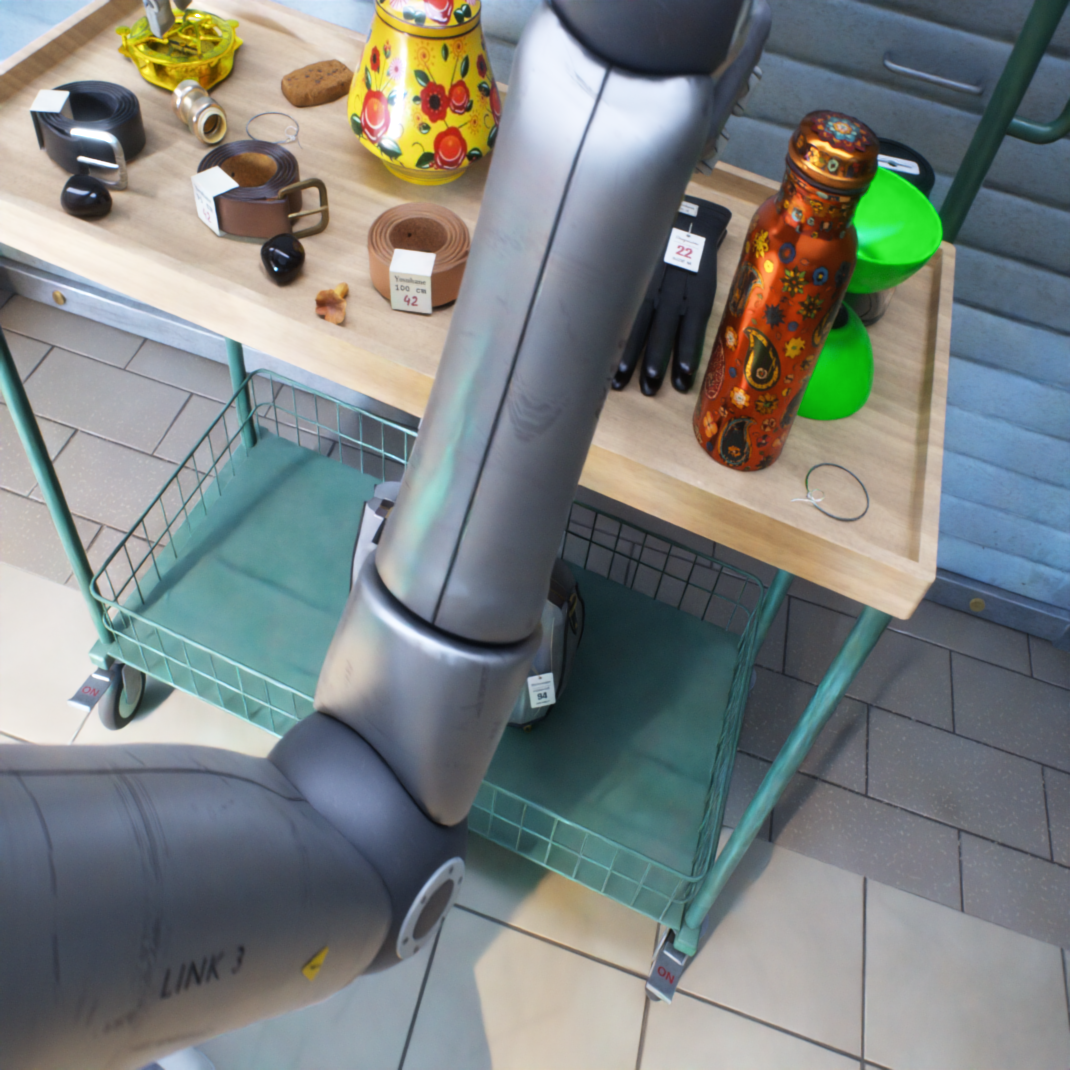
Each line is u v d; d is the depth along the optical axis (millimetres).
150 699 1372
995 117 778
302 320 680
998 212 1202
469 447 316
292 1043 1137
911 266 632
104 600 1132
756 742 1463
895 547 657
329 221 790
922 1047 1230
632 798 1207
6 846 198
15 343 1752
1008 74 758
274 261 721
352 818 338
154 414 1695
